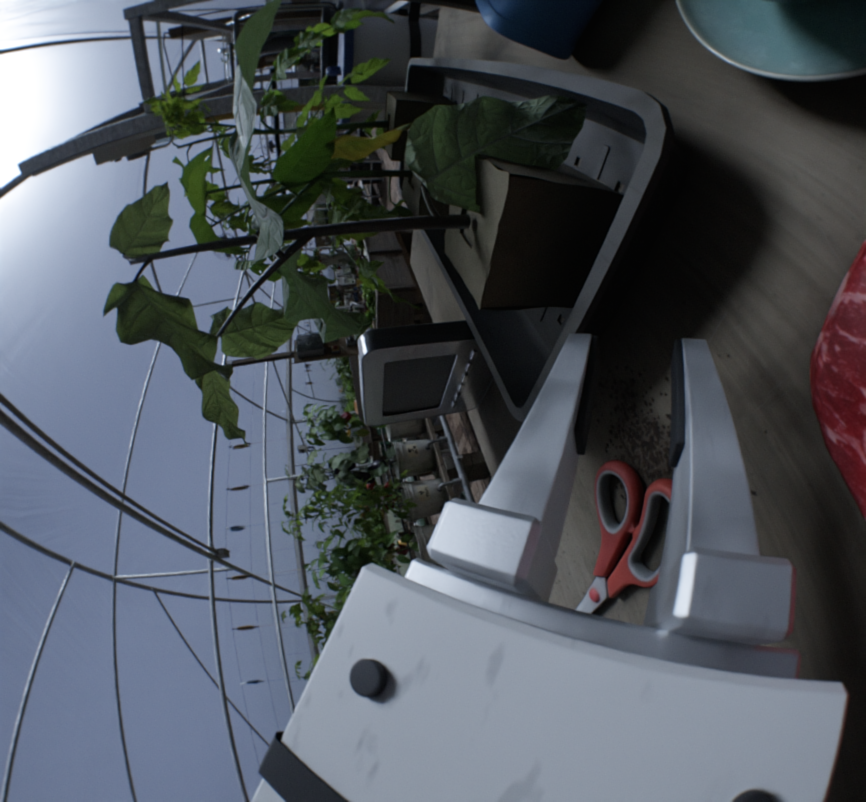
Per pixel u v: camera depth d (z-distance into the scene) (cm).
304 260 49.5
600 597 21.2
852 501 6.9
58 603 104.7
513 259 16.4
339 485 212.5
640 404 17.6
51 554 116.1
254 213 13.6
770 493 10.3
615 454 20.1
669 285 14.2
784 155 7.0
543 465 6.4
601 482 20.3
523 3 10.8
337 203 31.4
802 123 5.8
